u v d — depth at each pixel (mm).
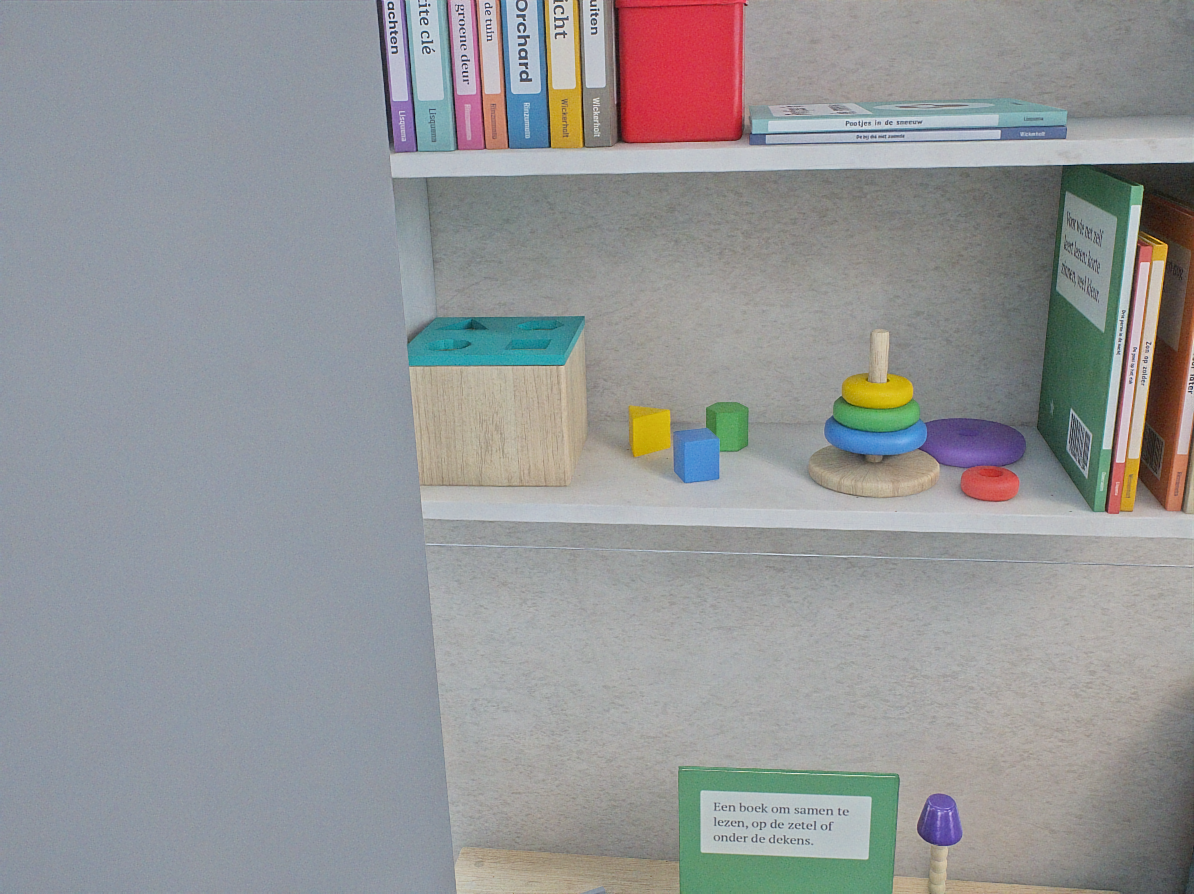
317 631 471
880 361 1010
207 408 378
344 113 486
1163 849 1310
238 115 394
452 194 1176
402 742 579
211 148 377
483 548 1306
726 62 925
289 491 441
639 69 937
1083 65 1053
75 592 311
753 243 1149
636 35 928
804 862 1196
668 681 1330
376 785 543
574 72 917
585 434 1164
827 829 1180
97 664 321
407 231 1115
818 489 1025
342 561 495
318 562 470
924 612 1255
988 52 1060
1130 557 1201
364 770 527
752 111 983
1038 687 1265
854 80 1085
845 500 999
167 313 353
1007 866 1347
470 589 1327
